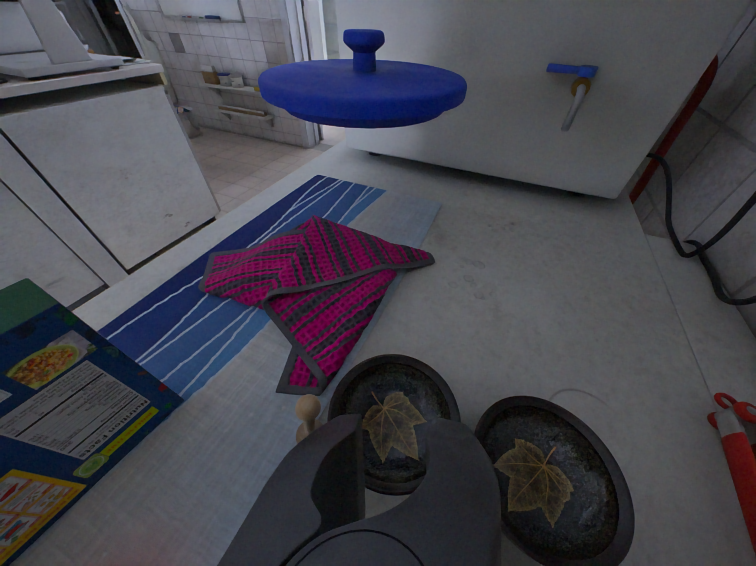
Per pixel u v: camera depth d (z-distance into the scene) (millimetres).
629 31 340
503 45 392
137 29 2817
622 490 169
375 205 466
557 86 398
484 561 68
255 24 2394
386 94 254
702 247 353
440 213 457
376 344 280
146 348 268
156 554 170
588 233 428
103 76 1173
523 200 496
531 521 175
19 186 1055
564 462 197
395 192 500
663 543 181
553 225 442
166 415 223
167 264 354
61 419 160
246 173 2539
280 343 276
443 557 69
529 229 432
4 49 1164
